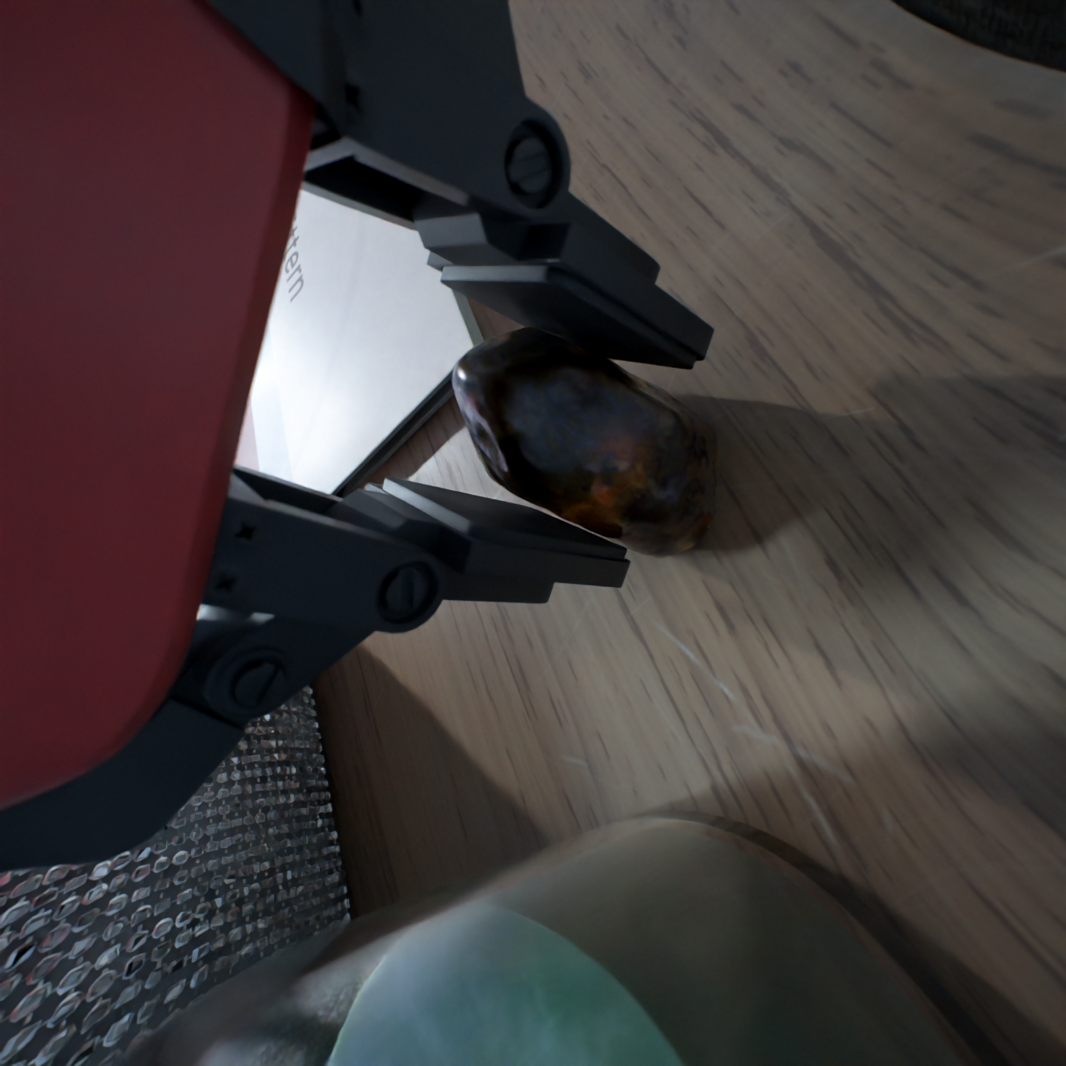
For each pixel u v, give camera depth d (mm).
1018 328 90
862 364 102
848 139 111
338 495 200
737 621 109
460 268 89
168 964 130
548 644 137
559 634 135
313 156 62
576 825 124
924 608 90
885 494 97
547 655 136
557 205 72
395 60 55
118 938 128
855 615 97
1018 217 93
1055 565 83
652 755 116
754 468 112
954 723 86
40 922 125
